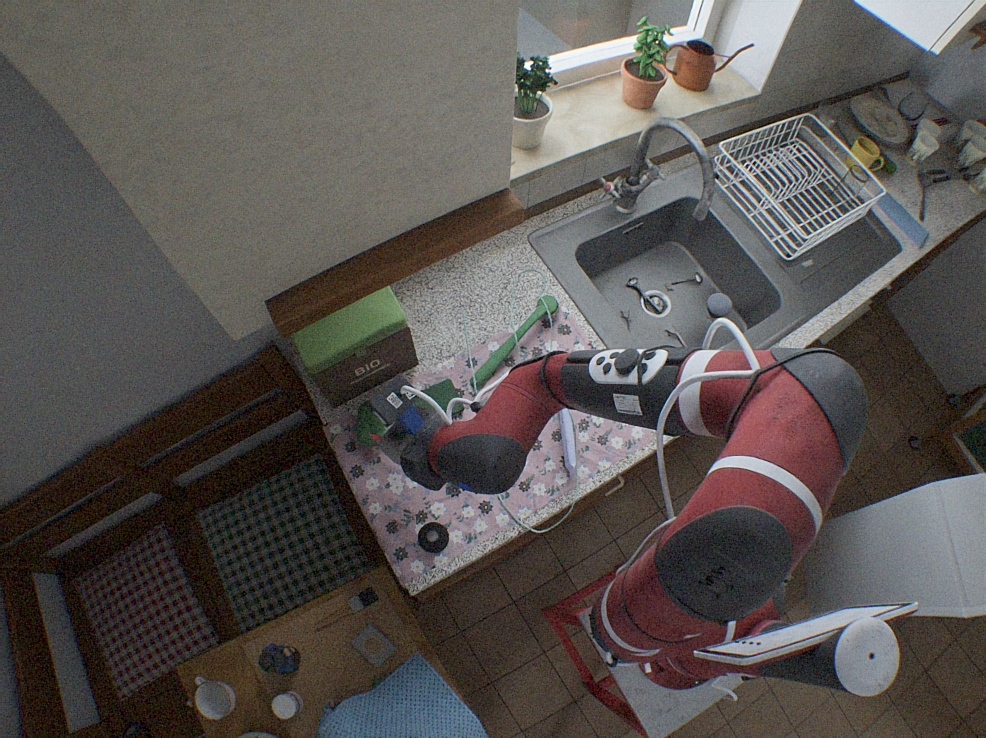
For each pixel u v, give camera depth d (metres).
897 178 1.372
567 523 1.875
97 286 0.739
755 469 0.375
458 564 0.956
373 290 0.552
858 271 1.216
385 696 0.986
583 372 0.652
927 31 0.820
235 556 1.325
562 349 1.117
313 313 0.529
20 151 0.501
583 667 1.567
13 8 0.209
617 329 1.135
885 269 1.226
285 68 0.325
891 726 1.548
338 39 0.327
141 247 0.740
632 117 1.186
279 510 1.374
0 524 0.991
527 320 1.098
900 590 1.246
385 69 0.371
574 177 1.216
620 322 1.141
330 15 0.306
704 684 0.962
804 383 0.407
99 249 0.688
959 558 1.073
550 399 0.736
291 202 0.437
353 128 0.406
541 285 1.175
